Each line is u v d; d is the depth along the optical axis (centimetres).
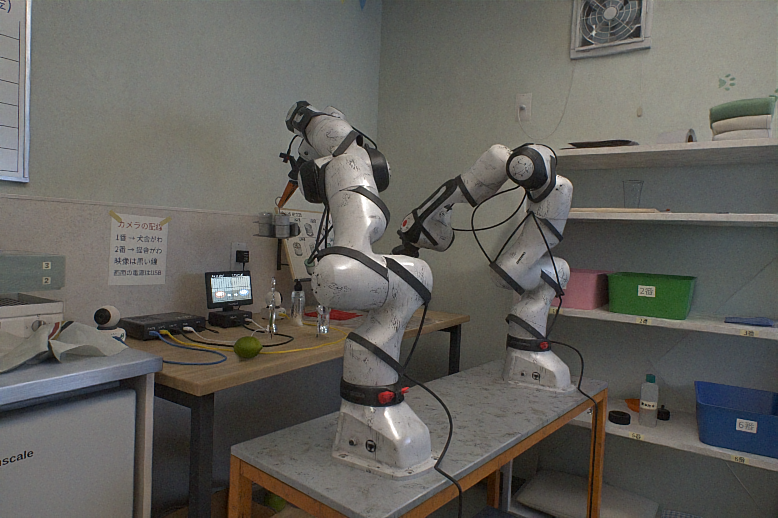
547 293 152.9
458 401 134.6
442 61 247.5
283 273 217.7
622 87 204.0
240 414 202.4
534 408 131.6
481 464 100.1
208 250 185.3
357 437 96.0
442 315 220.0
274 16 205.0
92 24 147.4
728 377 185.7
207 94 181.0
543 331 153.3
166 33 166.7
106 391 101.8
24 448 88.0
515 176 140.8
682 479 194.0
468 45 240.0
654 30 197.6
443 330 225.3
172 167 171.3
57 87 140.7
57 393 98.3
